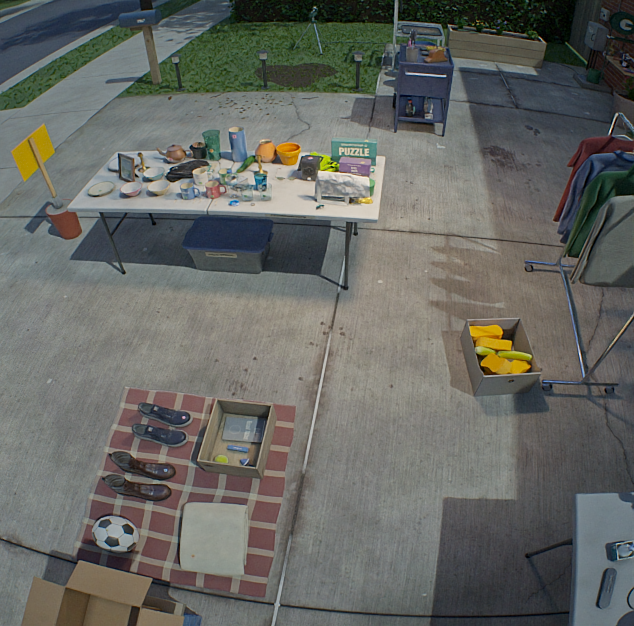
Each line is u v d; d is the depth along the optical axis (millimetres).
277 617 1939
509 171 4412
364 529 2267
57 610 1372
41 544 2126
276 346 3053
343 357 2993
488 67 6523
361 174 2998
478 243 3691
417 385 2851
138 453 2541
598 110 5624
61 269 3554
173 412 2652
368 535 2244
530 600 1944
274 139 4806
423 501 2364
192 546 2110
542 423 2650
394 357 2989
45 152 3278
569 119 5334
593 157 2259
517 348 2957
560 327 3127
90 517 2256
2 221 4033
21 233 3890
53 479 2404
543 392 2792
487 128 5026
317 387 2851
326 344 3060
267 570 2105
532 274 3465
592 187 2210
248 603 1988
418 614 1939
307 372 2922
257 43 7265
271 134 4885
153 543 2185
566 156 4670
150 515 2293
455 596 1995
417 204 4022
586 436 2575
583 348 3005
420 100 4777
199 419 2697
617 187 2200
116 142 4930
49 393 2797
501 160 4549
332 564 2138
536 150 4724
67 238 3787
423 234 3759
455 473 2467
